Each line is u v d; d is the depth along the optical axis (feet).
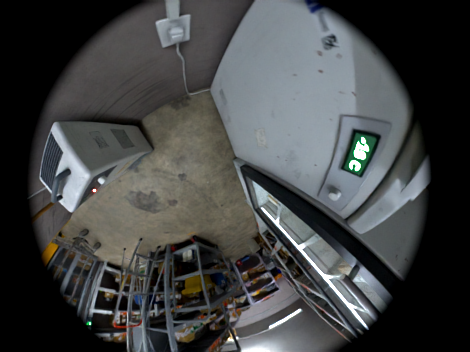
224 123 1.766
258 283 8.229
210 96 1.491
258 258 11.125
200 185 2.540
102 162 0.417
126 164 0.935
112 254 2.169
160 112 1.284
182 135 1.719
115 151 0.600
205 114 1.673
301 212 0.737
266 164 1.254
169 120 1.447
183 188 2.366
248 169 1.721
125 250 2.462
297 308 3.255
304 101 0.361
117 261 2.537
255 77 0.509
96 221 1.334
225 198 3.204
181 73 0.677
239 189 3.252
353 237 0.314
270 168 1.212
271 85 0.465
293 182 0.906
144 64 0.274
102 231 1.562
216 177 2.620
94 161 0.331
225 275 5.593
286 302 4.917
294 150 0.687
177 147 1.802
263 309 5.151
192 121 1.651
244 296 6.547
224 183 2.846
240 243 6.630
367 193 0.215
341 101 0.178
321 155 0.468
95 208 1.230
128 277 2.730
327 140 0.376
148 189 1.935
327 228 0.491
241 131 1.360
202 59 0.564
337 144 0.321
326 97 0.233
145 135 1.368
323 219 0.561
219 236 4.560
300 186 0.826
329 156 0.412
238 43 0.300
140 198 1.927
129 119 0.889
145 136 1.377
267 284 6.976
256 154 1.361
